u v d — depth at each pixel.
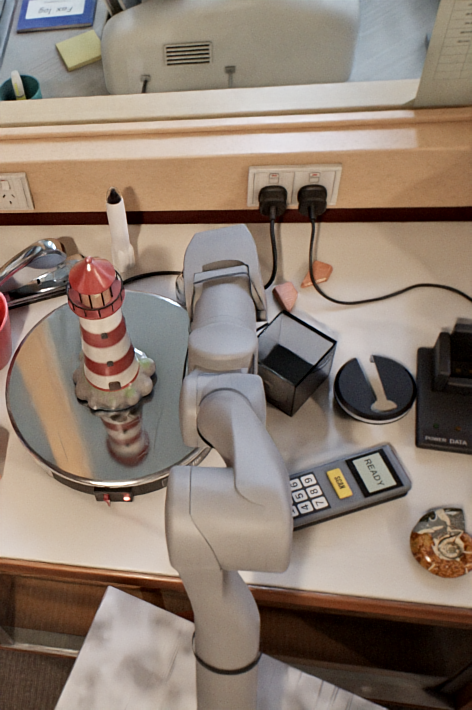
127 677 0.882
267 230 1.150
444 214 1.111
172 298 1.127
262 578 0.907
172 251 1.168
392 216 1.131
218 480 0.508
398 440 0.954
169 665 0.879
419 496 0.916
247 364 0.760
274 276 1.065
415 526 0.883
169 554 0.510
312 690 0.836
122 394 0.970
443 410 0.944
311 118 1.056
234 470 0.512
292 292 1.076
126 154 1.109
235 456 0.520
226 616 0.544
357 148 1.027
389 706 1.508
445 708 1.399
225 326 0.791
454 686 1.351
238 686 0.584
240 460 0.516
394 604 0.864
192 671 0.871
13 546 0.991
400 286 1.058
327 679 1.461
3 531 1.004
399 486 0.896
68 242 1.219
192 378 0.731
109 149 1.121
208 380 0.724
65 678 1.659
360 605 0.878
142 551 0.953
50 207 1.219
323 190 1.069
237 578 0.557
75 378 1.013
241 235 0.928
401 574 0.878
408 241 1.090
